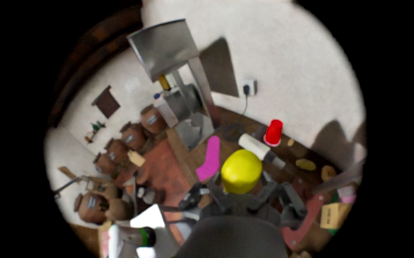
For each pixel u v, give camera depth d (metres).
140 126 2.175
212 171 0.412
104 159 1.685
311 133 0.240
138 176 1.723
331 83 0.083
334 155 0.144
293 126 0.321
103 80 1.223
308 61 0.115
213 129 0.612
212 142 0.545
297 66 0.161
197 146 0.568
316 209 0.107
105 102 1.514
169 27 0.174
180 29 0.197
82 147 1.321
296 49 0.122
